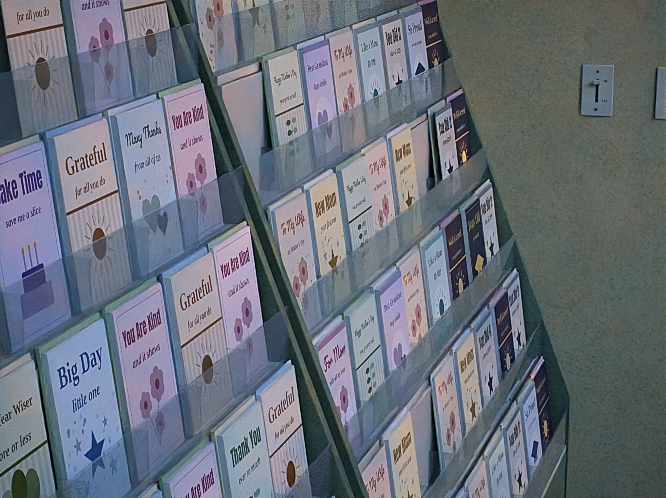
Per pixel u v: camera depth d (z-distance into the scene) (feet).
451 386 8.934
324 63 8.229
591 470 12.859
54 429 5.122
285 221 7.213
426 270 9.002
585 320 12.612
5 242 5.106
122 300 5.650
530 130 12.415
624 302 12.496
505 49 12.336
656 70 12.054
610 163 12.297
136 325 5.693
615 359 12.611
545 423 10.764
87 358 5.330
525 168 12.489
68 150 5.536
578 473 12.894
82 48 5.921
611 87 12.154
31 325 5.230
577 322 12.633
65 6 5.858
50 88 5.682
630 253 12.401
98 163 5.745
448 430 8.813
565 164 12.395
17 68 5.468
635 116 12.169
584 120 12.283
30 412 4.971
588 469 12.864
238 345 6.618
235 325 6.601
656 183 12.232
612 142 12.259
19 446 4.895
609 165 12.303
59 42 5.767
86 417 5.295
